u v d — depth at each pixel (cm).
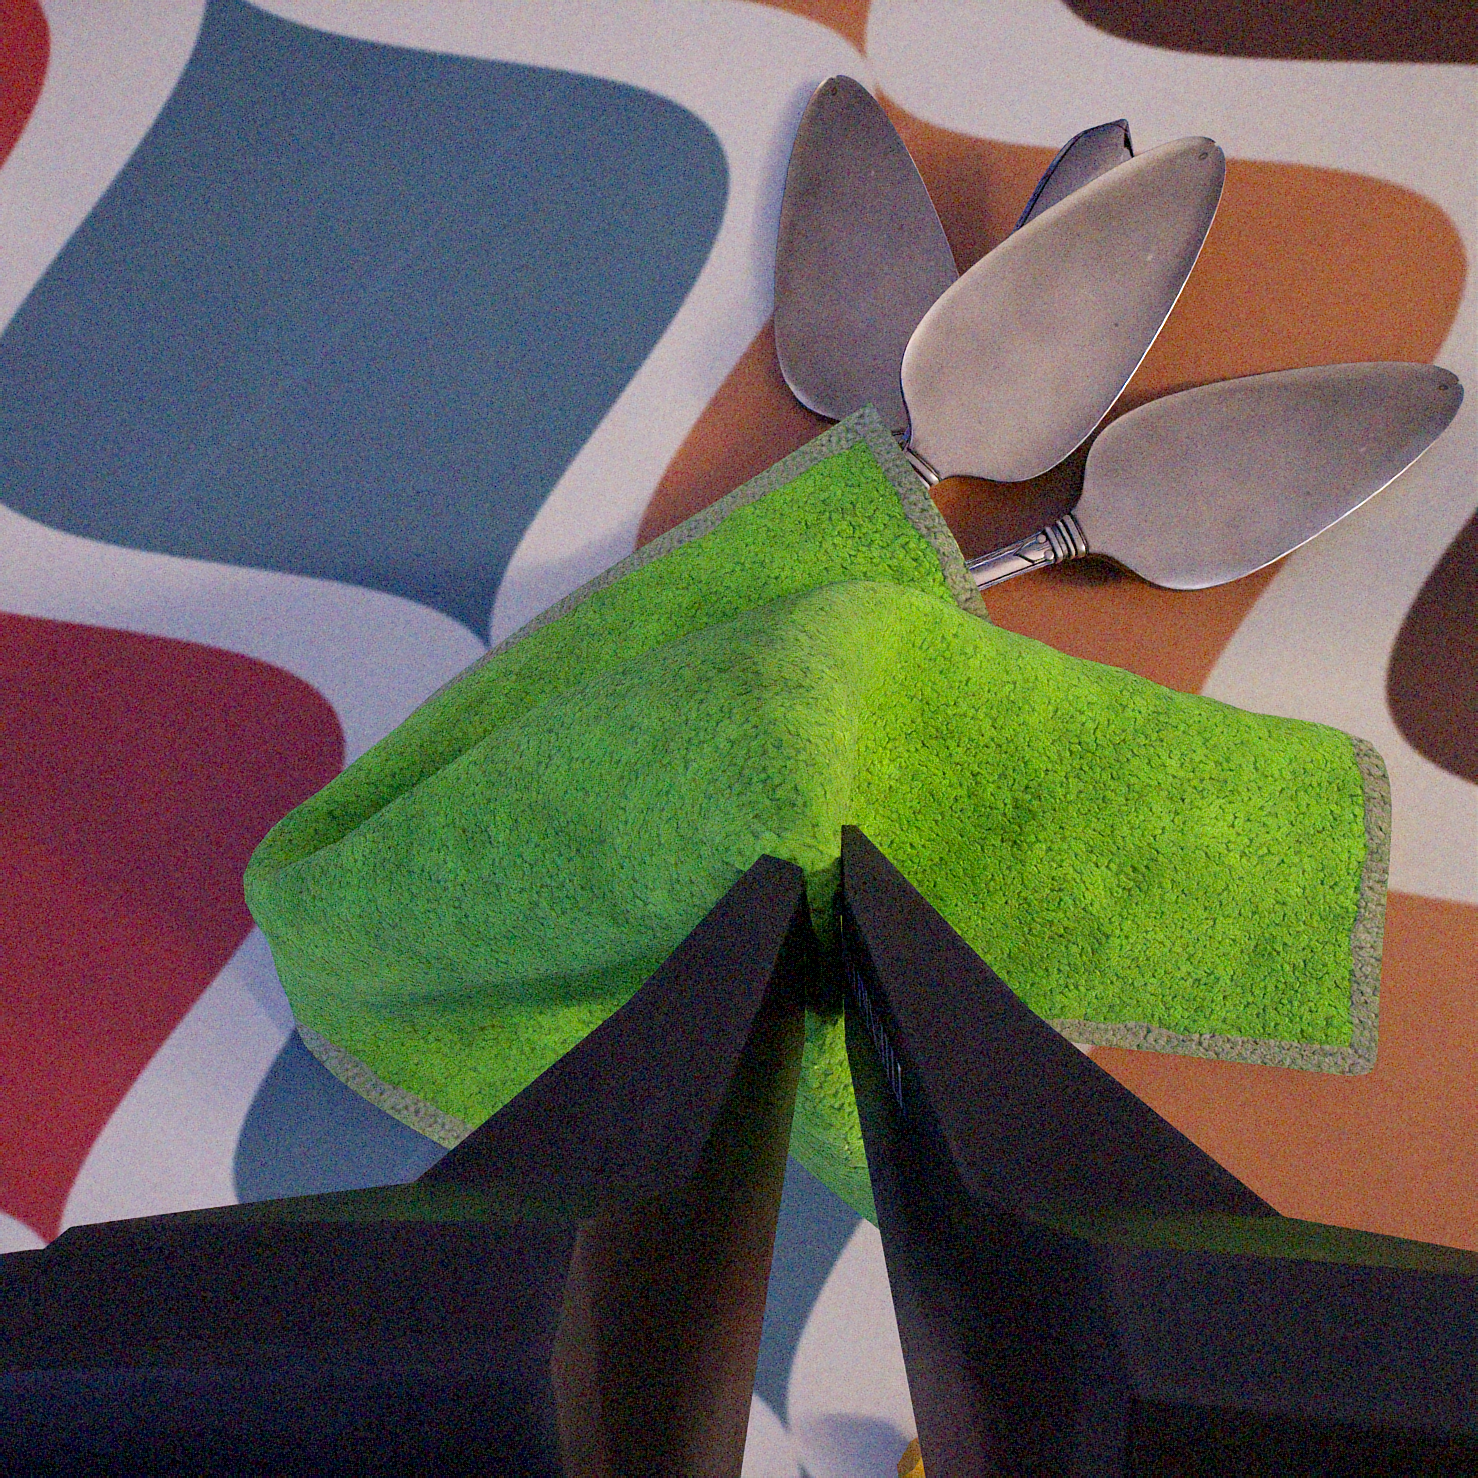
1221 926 19.1
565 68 22.1
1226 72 21.1
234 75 22.5
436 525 21.5
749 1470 19.7
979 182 21.3
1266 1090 19.6
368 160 22.2
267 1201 6.2
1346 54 21.0
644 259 21.7
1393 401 20.2
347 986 18.0
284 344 22.1
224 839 21.3
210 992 21.1
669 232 21.7
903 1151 9.0
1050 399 19.8
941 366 19.7
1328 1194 19.4
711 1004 9.0
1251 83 21.1
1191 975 19.2
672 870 13.0
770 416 21.2
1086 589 20.5
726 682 13.7
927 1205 8.3
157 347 22.2
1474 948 19.6
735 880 12.5
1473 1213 19.3
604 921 14.3
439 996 19.4
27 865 21.6
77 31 22.8
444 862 15.5
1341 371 20.3
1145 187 19.5
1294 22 21.1
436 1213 5.5
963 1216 7.2
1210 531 19.9
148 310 22.3
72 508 22.1
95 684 21.8
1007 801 18.8
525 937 15.3
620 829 13.7
